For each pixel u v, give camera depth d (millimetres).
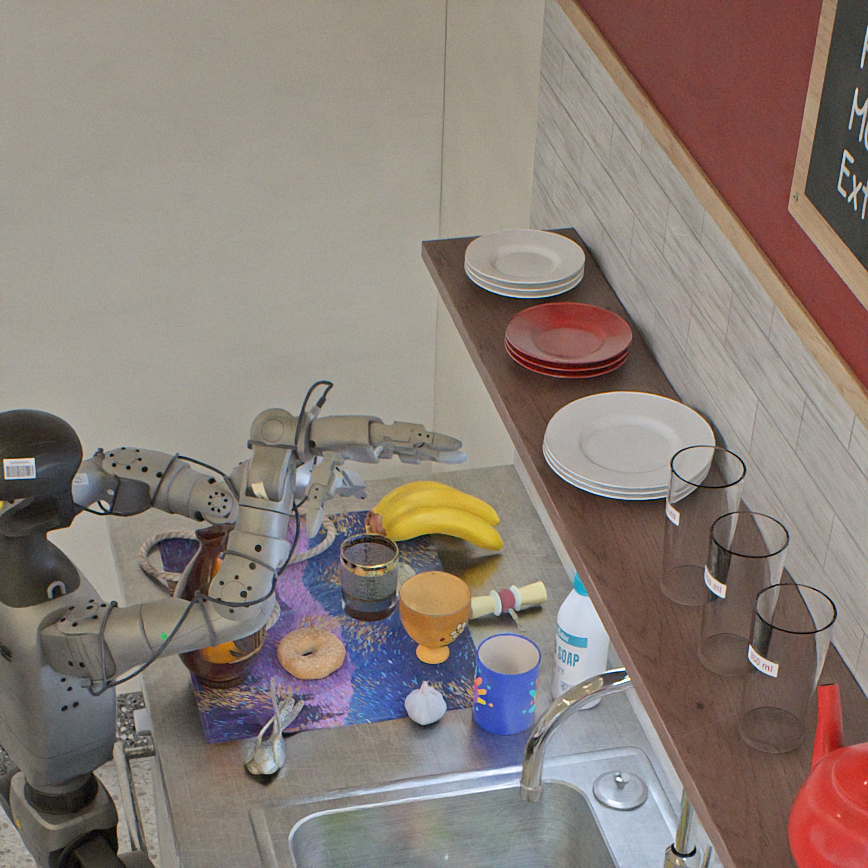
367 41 2960
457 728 2472
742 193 1922
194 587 2401
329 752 2429
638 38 2143
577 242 2432
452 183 3077
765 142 1853
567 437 2062
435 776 2399
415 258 3220
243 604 2201
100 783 2586
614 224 2317
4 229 3010
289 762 2413
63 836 2532
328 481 2206
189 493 2454
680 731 1763
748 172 1901
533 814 2436
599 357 2168
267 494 2208
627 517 2005
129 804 2846
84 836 2557
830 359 1764
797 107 1774
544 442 2058
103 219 3039
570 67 2395
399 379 3366
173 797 2358
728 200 1959
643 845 2327
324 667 2517
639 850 2320
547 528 2784
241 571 2203
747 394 1991
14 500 2410
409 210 3160
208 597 2210
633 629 1870
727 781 1717
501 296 2327
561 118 2457
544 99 2514
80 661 2249
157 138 2976
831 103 1651
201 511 2453
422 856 2431
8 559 2278
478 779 2400
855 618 1813
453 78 2982
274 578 2226
